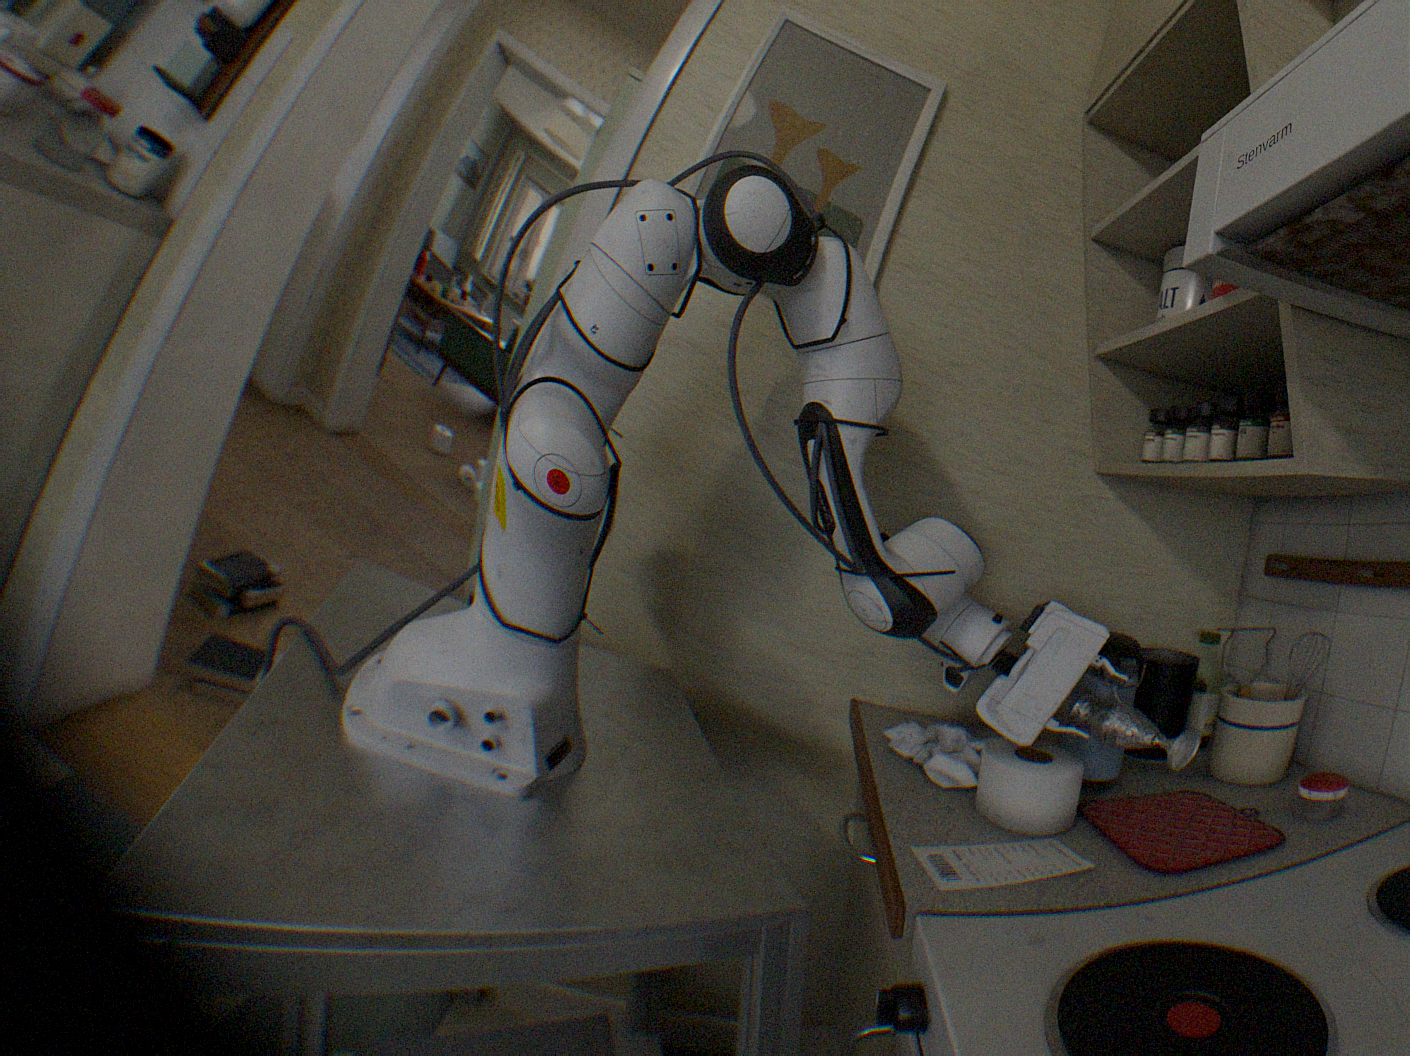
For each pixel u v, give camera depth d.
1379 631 0.600
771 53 0.887
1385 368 0.617
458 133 1.290
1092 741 0.453
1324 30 0.823
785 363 0.716
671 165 0.729
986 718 0.386
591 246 0.360
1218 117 1.083
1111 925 0.148
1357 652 0.603
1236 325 0.735
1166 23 0.956
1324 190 0.446
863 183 0.892
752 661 0.436
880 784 0.288
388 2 0.404
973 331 0.897
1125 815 0.338
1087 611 0.744
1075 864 0.230
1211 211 0.538
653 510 0.480
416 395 1.069
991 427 0.837
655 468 0.516
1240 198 0.504
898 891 0.134
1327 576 0.725
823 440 0.443
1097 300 1.004
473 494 0.896
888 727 0.434
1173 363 0.924
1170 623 0.788
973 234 0.971
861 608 0.388
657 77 0.752
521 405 0.221
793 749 0.374
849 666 0.515
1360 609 0.652
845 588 0.402
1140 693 0.598
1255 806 0.383
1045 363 0.931
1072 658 0.488
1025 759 0.377
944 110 1.039
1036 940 0.118
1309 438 0.532
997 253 0.977
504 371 1.790
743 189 0.447
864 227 0.863
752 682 0.414
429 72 1.114
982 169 1.030
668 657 0.358
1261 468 0.570
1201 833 0.307
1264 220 0.492
